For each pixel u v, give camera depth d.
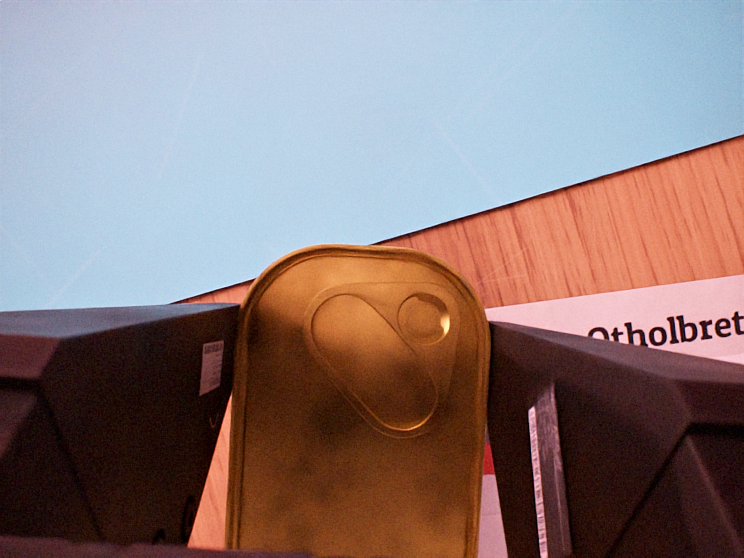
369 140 0.216
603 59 0.213
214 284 0.218
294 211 0.217
